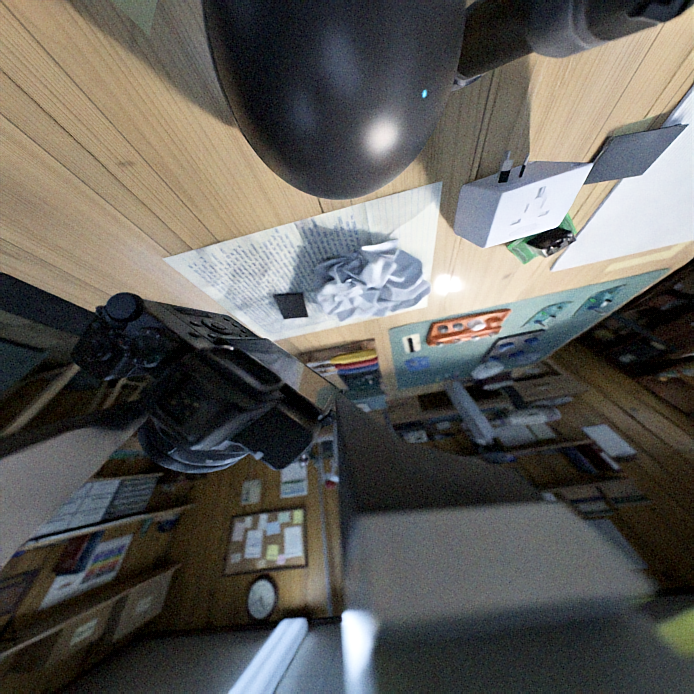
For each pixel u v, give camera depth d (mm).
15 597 1195
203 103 130
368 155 98
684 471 1575
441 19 70
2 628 1145
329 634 1346
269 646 1244
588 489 1511
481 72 106
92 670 1341
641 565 1331
